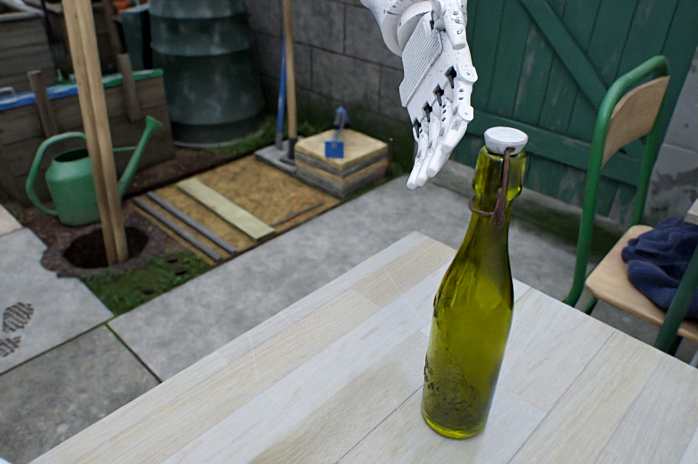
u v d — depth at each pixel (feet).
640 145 6.090
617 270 3.583
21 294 5.558
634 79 3.049
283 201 7.516
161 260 6.036
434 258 2.195
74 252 6.474
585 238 3.209
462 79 1.359
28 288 5.642
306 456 1.418
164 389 1.598
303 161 7.807
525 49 6.667
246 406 1.551
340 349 1.751
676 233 3.465
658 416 1.550
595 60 6.143
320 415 1.530
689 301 2.735
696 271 2.641
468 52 1.426
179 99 8.426
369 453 1.430
